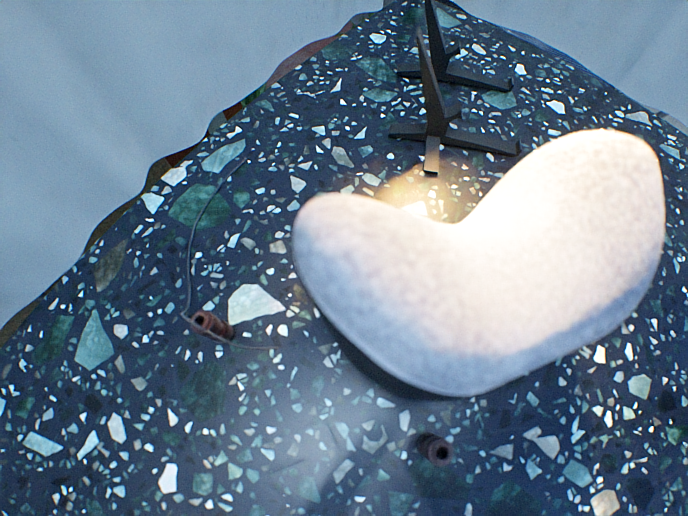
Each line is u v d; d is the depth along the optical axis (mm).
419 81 431
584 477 294
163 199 368
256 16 347
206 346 321
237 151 388
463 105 419
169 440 296
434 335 157
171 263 345
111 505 277
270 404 308
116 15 227
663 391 318
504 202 226
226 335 305
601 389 317
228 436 299
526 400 313
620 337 333
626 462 297
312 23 426
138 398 305
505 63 452
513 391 315
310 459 295
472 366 168
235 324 328
